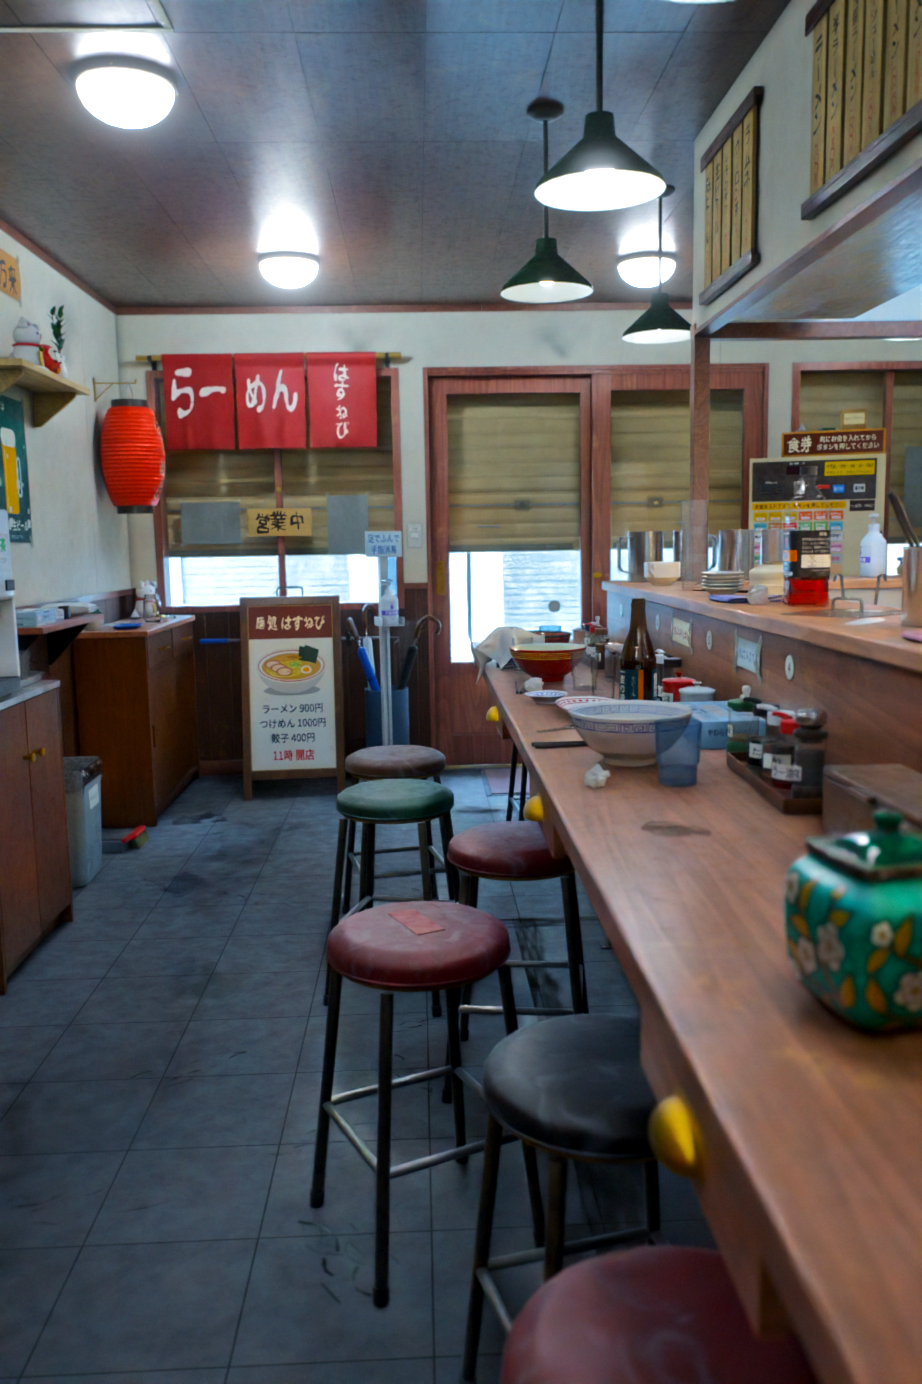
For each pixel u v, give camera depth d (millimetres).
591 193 2289
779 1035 828
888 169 1952
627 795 1605
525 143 3269
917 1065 778
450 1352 1638
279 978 3054
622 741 1756
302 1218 1969
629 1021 1482
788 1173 650
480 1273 1500
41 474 4296
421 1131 2250
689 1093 794
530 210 3935
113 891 3851
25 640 3730
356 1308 1736
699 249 3239
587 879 1269
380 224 4075
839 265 2536
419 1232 1923
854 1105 725
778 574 2475
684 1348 883
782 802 1479
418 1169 1764
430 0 2395
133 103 2716
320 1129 1973
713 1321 913
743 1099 736
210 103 2931
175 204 3793
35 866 3225
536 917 3506
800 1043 815
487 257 4579
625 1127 1241
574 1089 1302
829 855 845
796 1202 622
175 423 5427
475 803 5036
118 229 4080
